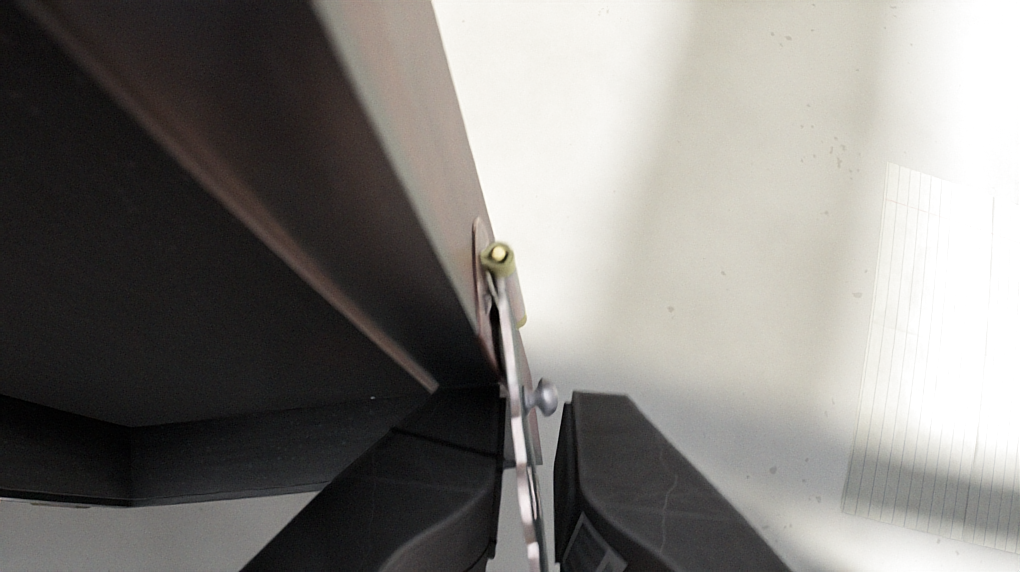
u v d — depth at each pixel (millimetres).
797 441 371
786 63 447
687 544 83
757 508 359
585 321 391
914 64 450
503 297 99
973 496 360
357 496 86
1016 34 463
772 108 436
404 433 97
